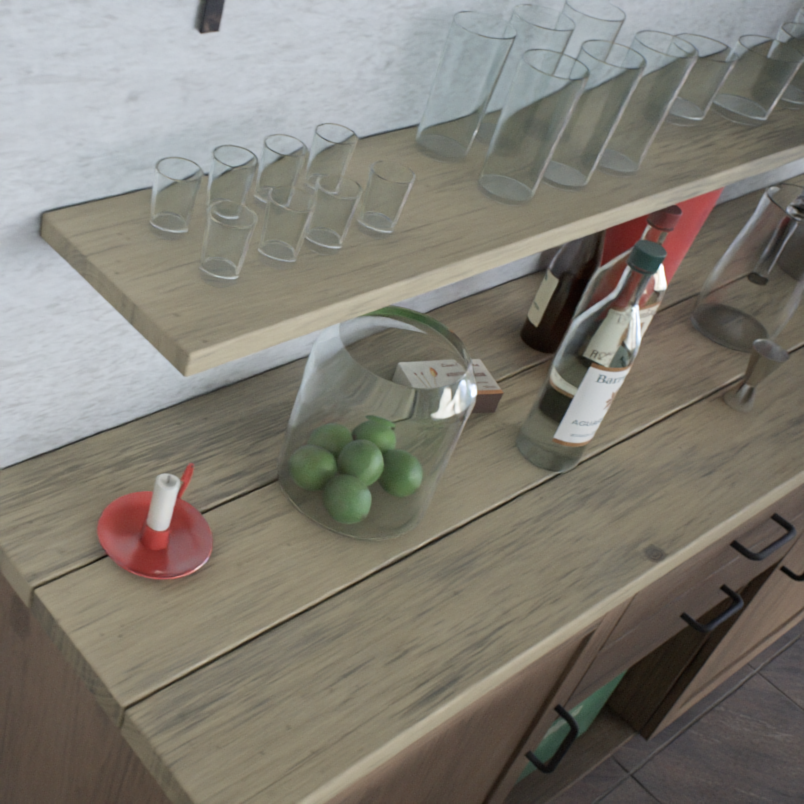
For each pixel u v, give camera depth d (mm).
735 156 1355
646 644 1527
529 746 1453
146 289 938
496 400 1392
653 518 1306
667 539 1282
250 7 1015
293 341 1395
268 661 1054
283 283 981
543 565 1216
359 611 1120
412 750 1109
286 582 1133
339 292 985
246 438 1289
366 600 1133
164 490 1083
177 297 937
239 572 1132
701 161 1328
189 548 1139
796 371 1599
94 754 1100
